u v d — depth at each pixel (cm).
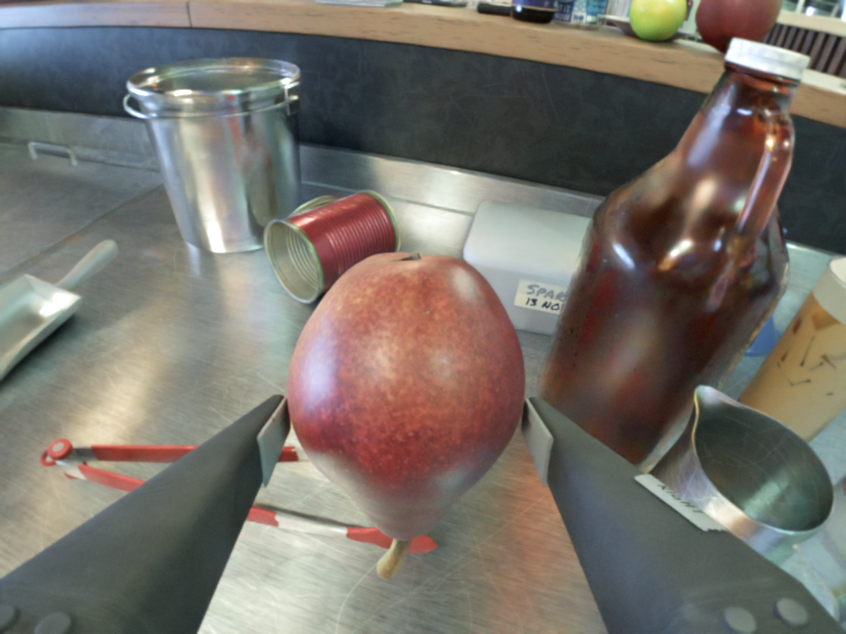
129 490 27.4
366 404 9.4
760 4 48.6
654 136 53.4
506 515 29.8
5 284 44.2
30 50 70.4
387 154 65.2
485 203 63.0
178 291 45.7
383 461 9.6
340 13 55.3
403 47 55.5
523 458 33.4
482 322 10.4
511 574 26.7
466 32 52.8
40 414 32.2
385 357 9.5
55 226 56.1
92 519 6.6
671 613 5.5
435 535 28.3
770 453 24.4
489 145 60.2
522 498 30.8
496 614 24.8
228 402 35.2
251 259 51.3
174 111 40.6
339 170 66.3
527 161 60.1
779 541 18.5
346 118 63.5
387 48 56.1
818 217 52.6
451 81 56.5
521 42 51.8
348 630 23.5
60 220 57.5
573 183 60.1
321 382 9.9
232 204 48.0
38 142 72.1
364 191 48.6
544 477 10.7
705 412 25.4
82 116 73.5
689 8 279.9
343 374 9.6
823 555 18.1
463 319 10.1
